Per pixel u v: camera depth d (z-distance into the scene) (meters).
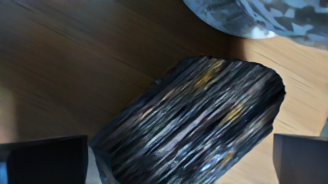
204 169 0.198
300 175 0.187
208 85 0.196
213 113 0.195
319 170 0.172
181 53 0.236
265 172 0.249
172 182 0.191
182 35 0.235
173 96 0.195
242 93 0.196
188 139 0.193
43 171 0.164
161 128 0.194
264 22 0.173
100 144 0.191
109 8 0.228
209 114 0.195
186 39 0.236
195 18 0.236
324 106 0.253
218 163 0.202
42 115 0.226
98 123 0.231
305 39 0.169
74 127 0.229
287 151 0.197
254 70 0.197
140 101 0.198
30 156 0.154
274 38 0.244
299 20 0.161
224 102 0.195
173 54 0.235
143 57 0.232
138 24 0.231
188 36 0.236
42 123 0.226
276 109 0.203
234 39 0.240
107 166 0.194
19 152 0.147
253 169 0.248
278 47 0.245
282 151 0.201
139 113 0.193
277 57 0.246
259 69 0.197
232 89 0.196
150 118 0.194
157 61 0.234
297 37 0.170
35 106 0.225
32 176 0.156
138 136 0.193
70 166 0.189
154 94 0.196
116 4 0.228
